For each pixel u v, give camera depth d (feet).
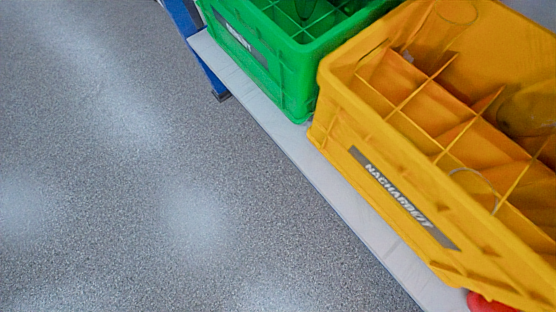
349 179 1.287
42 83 2.776
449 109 1.111
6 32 3.102
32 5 3.319
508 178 0.948
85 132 2.523
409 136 1.070
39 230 2.120
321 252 2.076
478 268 0.810
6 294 1.920
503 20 0.944
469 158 1.205
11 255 2.036
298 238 2.120
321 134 1.230
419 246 1.129
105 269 2.002
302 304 1.918
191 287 1.956
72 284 1.954
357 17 0.888
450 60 1.137
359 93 1.171
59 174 2.332
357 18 0.886
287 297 1.936
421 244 1.092
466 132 1.117
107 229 2.131
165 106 2.669
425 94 1.168
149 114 2.624
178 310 1.890
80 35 3.097
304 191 2.294
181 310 1.891
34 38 3.065
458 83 1.271
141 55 2.971
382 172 0.933
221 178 2.337
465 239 0.719
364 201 1.308
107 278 1.975
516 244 0.571
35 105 2.652
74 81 2.794
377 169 0.950
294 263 2.038
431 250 1.042
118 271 1.997
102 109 2.642
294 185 2.317
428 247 1.047
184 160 2.409
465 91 1.268
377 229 1.249
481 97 1.219
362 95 1.161
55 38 3.070
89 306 1.894
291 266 2.029
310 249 2.085
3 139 2.478
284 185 2.316
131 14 3.270
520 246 0.569
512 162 1.024
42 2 3.347
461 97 1.310
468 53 1.131
